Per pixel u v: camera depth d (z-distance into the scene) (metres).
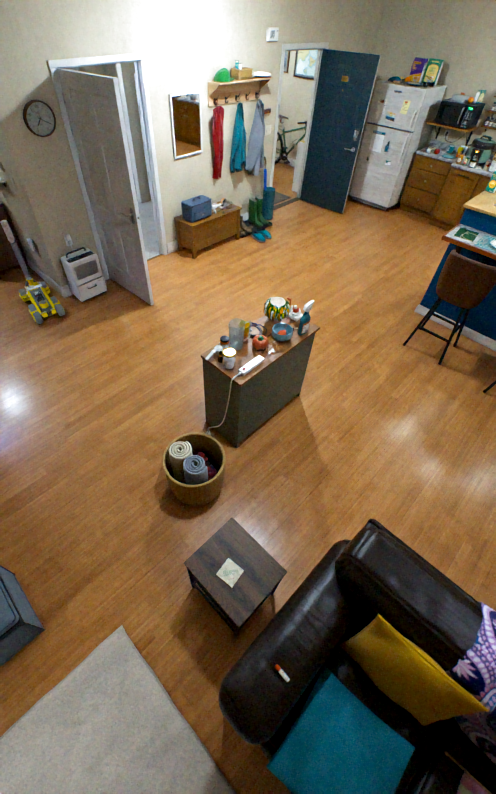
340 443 2.853
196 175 4.465
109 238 3.867
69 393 3.157
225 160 4.646
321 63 4.804
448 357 3.553
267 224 5.450
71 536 2.332
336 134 5.198
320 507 2.496
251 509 2.480
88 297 4.058
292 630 1.443
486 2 4.279
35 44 2.703
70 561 2.227
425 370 3.422
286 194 6.385
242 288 4.302
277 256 4.842
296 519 2.436
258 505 2.500
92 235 3.950
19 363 3.400
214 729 1.713
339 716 1.375
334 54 4.638
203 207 4.441
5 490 2.535
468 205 3.121
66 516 2.420
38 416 2.982
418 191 5.639
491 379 3.358
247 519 2.432
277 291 4.273
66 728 1.698
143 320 3.862
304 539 2.347
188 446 2.299
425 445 2.849
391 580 1.375
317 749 1.307
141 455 2.752
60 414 3.000
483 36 4.463
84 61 2.977
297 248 5.008
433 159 5.272
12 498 2.496
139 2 3.013
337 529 2.393
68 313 3.932
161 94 3.599
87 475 2.630
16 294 4.171
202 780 1.586
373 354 3.560
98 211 3.705
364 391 3.228
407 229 5.525
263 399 2.637
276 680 1.336
